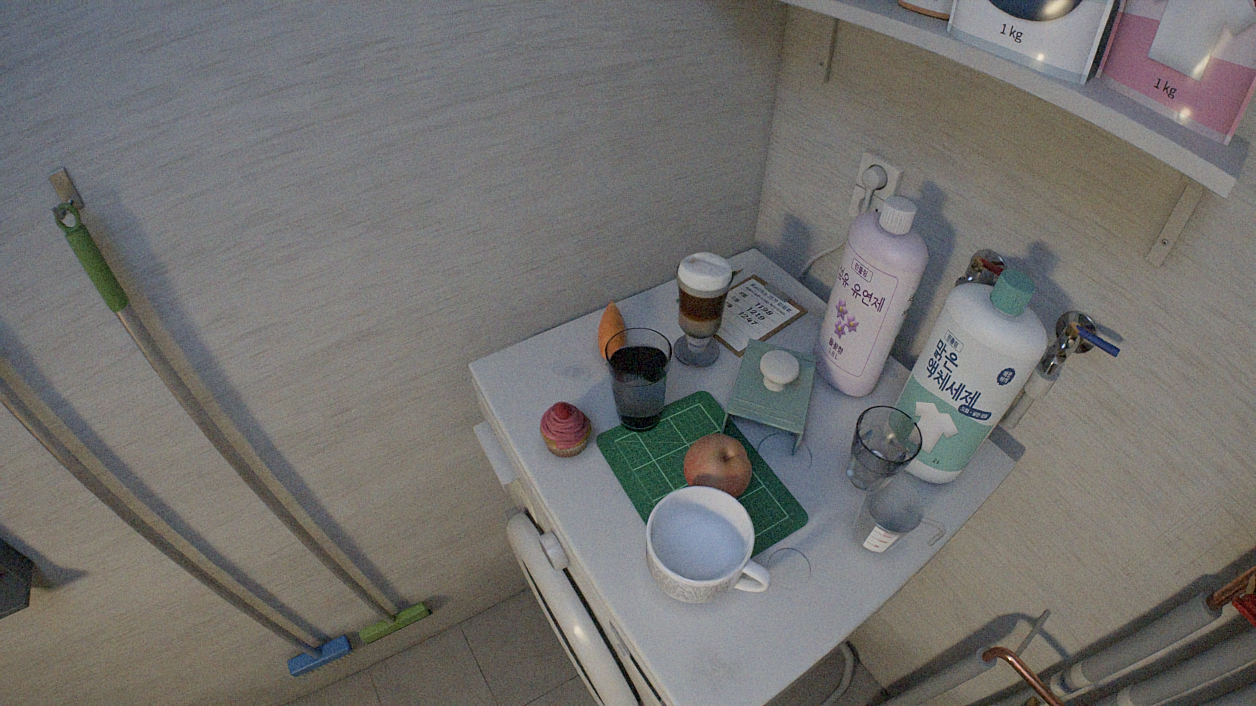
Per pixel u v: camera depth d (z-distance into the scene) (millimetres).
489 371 788
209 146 472
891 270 617
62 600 597
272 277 601
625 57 713
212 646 882
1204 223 422
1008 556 809
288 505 816
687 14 721
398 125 594
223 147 482
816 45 795
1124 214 501
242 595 860
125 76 376
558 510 630
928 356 587
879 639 1234
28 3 277
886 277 626
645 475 667
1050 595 746
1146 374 531
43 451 489
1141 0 327
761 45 828
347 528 933
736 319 878
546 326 937
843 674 1298
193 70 419
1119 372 564
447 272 758
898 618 1138
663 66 755
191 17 389
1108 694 666
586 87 709
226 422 663
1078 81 369
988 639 900
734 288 936
